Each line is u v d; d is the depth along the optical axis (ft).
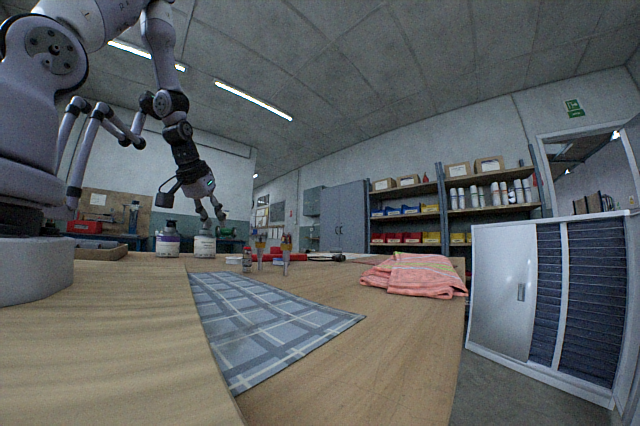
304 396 0.203
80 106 0.522
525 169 3.617
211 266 1.237
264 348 0.320
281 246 1.125
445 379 0.205
